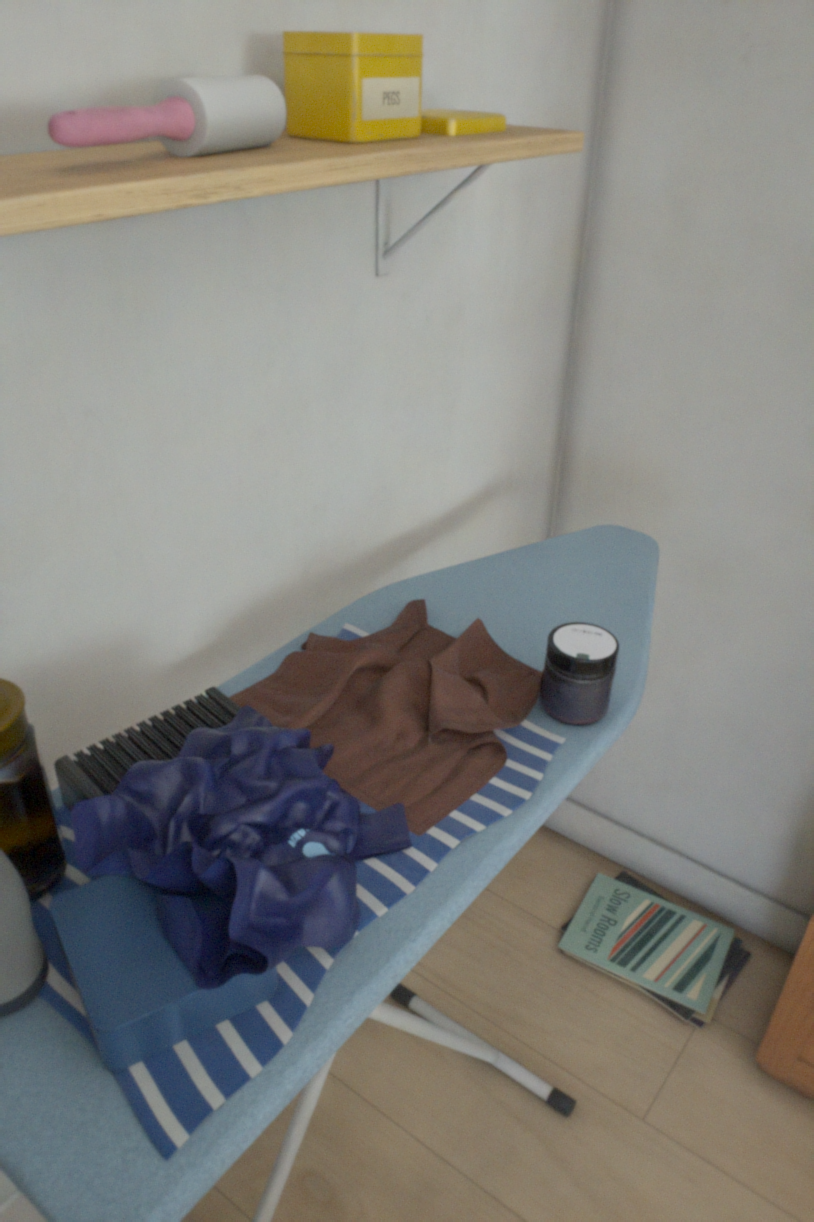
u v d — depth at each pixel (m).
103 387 0.817
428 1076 1.519
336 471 1.126
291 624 1.158
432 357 1.205
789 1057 1.425
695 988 1.651
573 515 1.647
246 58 0.815
